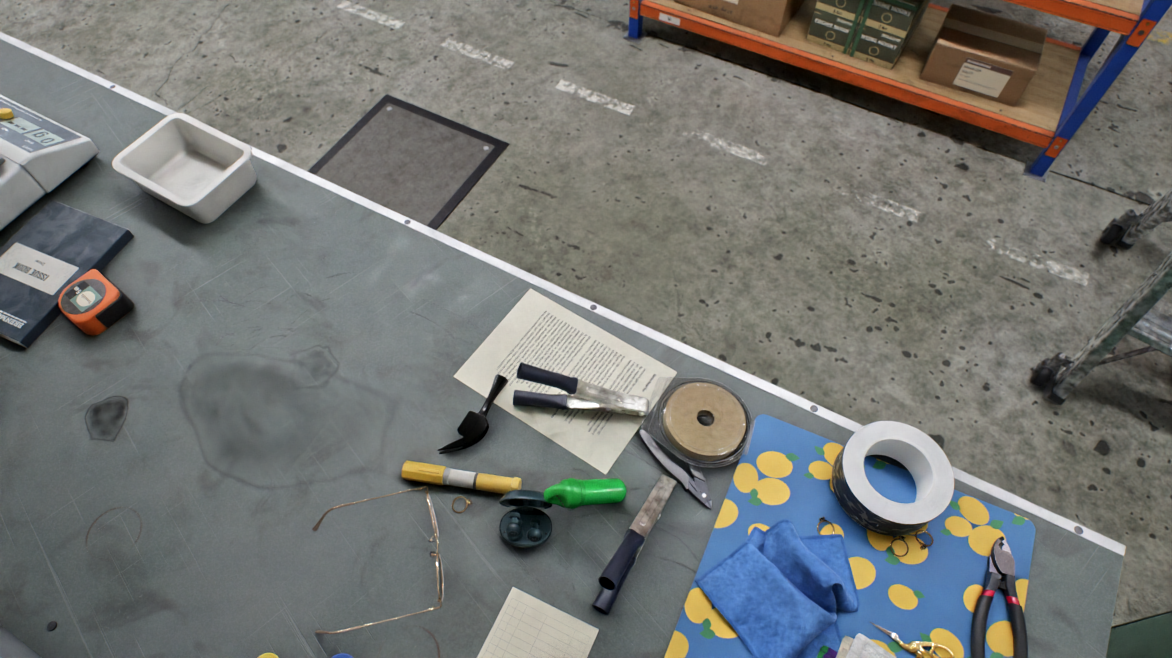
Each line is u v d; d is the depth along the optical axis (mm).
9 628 774
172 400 915
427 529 824
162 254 1038
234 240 1050
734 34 2454
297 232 1056
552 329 961
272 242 1047
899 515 771
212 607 783
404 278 1010
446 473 838
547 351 943
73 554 815
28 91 1227
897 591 777
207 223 1067
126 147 1153
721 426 862
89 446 884
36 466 871
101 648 762
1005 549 792
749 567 778
